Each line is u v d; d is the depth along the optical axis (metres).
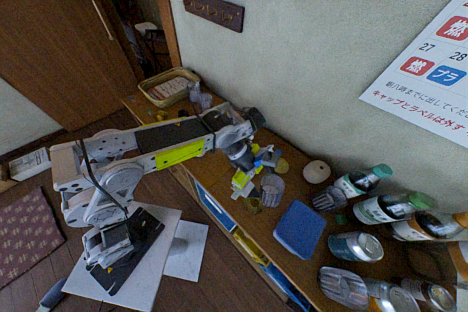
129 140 0.238
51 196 1.407
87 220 0.211
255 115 0.364
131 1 4.043
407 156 0.447
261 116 0.365
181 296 1.062
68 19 1.299
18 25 1.147
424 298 0.359
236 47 0.648
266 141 0.732
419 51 0.322
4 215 1.294
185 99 0.886
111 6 1.467
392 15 0.325
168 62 2.876
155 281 0.445
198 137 0.257
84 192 0.204
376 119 0.448
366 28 0.361
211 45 0.744
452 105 0.330
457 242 0.389
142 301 0.420
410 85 0.356
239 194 0.396
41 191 1.418
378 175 0.415
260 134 0.756
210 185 0.595
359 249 0.385
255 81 0.681
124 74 1.859
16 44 1.190
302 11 0.426
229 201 0.563
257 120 0.368
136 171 0.199
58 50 1.364
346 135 0.536
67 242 1.212
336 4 0.373
